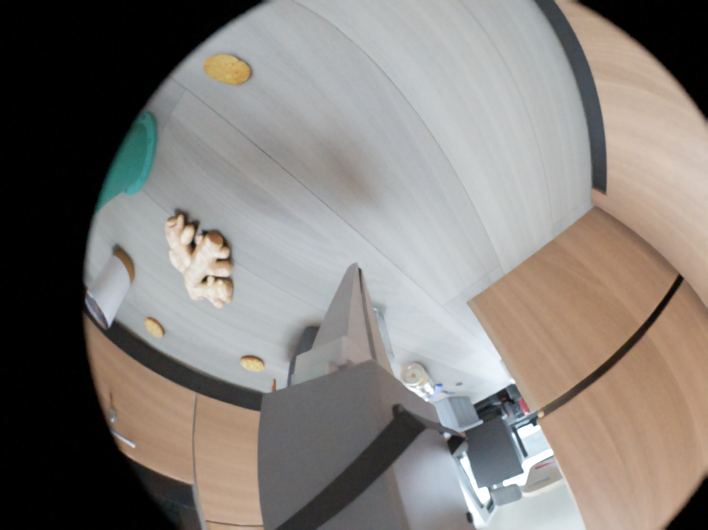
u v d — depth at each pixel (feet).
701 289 0.327
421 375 1.824
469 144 0.662
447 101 0.508
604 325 0.821
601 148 0.655
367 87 0.407
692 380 0.287
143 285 0.375
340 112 0.450
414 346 1.667
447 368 2.318
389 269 1.019
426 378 1.843
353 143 0.550
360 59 0.311
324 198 0.662
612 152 0.564
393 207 0.788
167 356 0.739
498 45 0.301
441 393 3.161
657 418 0.385
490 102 0.527
